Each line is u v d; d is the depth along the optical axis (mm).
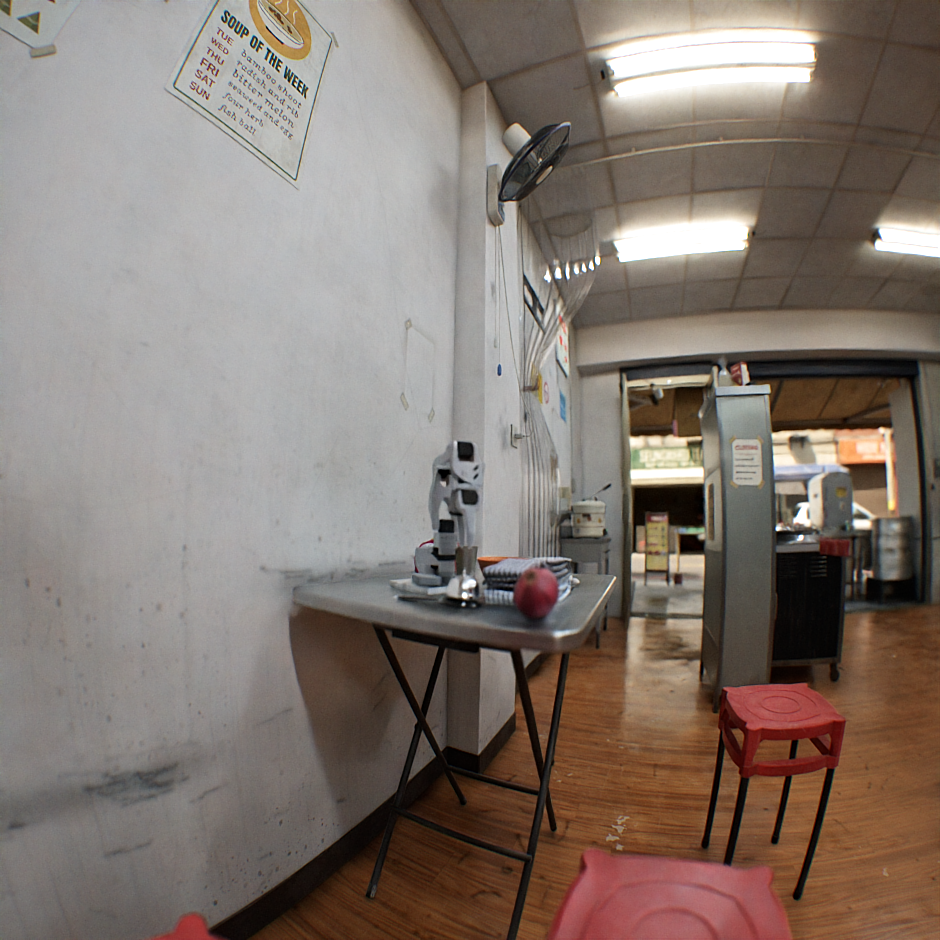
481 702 1476
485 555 1537
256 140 722
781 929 229
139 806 459
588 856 442
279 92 759
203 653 641
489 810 1216
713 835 924
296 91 809
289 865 745
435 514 887
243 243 729
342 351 1038
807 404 5168
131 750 473
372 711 1101
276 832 732
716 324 3795
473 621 613
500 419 1721
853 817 716
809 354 3385
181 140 553
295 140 831
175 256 586
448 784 1370
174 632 590
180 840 516
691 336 3924
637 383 4361
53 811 309
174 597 597
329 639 965
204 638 647
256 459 786
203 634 646
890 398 3446
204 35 530
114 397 500
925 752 764
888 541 3096
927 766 692
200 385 659
